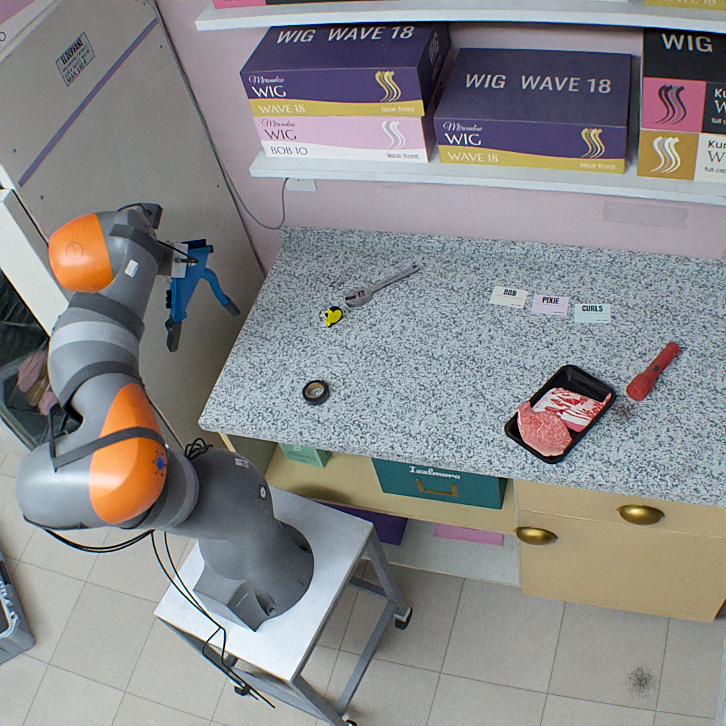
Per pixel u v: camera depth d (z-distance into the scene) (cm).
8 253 139.6
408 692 211.7
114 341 111.1
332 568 170.5
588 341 172.0
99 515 100.2
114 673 230.8
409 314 187.0
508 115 129.8
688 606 191.2
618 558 179.2
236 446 195.6
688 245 172.4
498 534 222.2
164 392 183.3
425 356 178.4
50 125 135.0
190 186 183.0
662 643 204.7
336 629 227.5
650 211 168.3
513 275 188.2
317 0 120.1
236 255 208.7
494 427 163.5
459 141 135.6
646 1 103.2
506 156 135.1
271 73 134.9
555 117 127.2
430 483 191.5
